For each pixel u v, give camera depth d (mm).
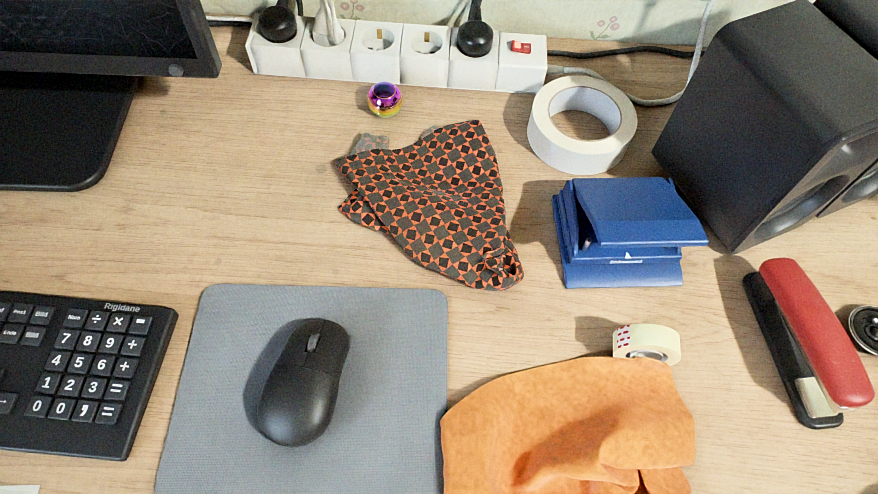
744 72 492
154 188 614
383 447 487
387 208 581
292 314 543
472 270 557
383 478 475
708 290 574
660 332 491
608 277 568
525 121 676
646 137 670
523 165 644
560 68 695
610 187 564
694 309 563
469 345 538
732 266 588
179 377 515
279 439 464
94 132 631
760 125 495
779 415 515
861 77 471
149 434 490
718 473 489
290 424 463
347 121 668
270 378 482
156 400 504
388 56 663
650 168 647
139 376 500
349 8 738
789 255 597
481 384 520
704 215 598
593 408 505
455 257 555
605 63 728
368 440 489
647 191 558
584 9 717
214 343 527
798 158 472
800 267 541
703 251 596
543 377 522
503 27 747
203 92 683
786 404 520
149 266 568
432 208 577
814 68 475
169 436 486
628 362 518
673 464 476
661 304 565
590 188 562
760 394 523
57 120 637
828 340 488
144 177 620
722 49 505
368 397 507
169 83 688
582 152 609
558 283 572
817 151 455
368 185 596
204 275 565
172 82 689
